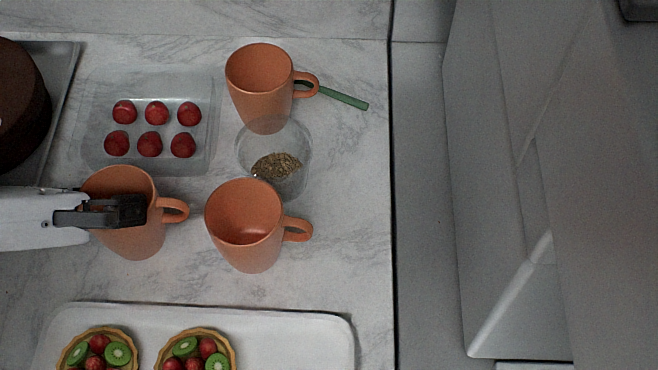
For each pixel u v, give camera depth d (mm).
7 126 732
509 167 488
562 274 366
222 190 654
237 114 821
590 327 324
